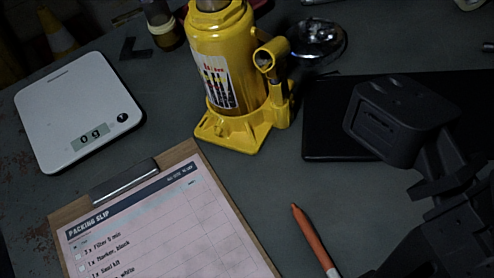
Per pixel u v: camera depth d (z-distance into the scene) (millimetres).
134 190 622
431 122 223
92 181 652
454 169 226
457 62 661
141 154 666
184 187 610
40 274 574
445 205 221
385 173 571
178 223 577
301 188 581
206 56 551
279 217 561
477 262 215
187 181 615
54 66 838
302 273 512
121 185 620
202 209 584
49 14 1892
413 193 233
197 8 539
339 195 564
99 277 551
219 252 542
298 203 568
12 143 732
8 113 781
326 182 579
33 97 766
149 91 746
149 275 541
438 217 228
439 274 227
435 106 238
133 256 560
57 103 744
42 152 681
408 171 567
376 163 582
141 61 798
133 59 805
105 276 550
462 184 212
